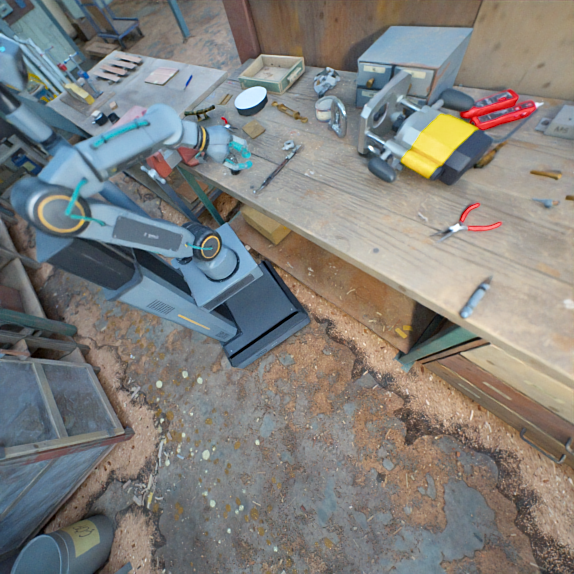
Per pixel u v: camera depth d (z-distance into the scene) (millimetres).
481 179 624
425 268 570
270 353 1455
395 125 664
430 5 707
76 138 3541
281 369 1399
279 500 1153
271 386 1376
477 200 603
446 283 544
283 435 1260
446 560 935
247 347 1243
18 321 1619
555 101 656
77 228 470
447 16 701
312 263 1413
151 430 1456
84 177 457
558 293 479
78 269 547
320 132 868
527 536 904
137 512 1301
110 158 473
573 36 588
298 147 846
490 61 713
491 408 888
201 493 1255
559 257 504
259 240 1592
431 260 574
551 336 455
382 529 1018
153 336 1741
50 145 543
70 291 2194
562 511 902
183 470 1323
